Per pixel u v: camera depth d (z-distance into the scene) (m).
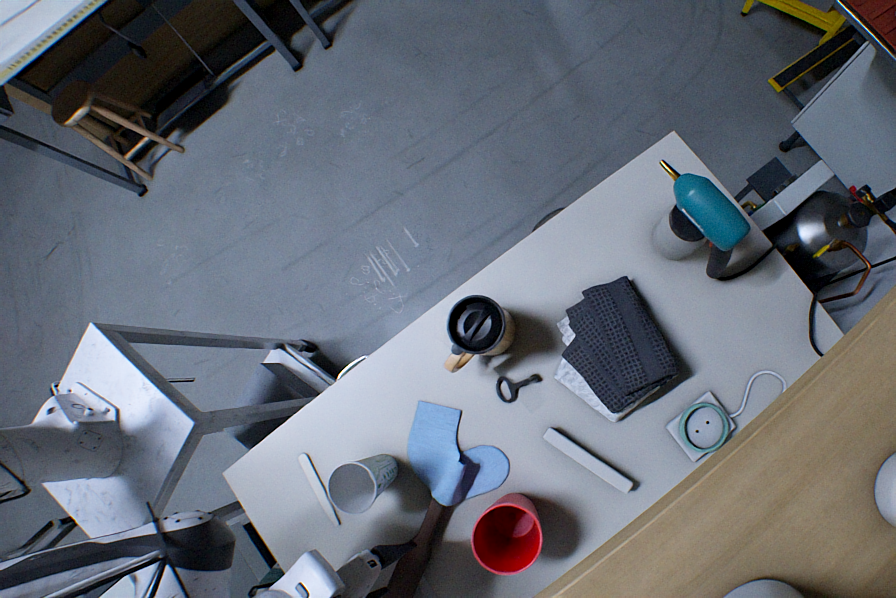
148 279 1.572
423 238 1.587
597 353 0.634
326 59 1.710
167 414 0.672
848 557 0.242
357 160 1.636
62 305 1.558
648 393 0.629
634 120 1.655
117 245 1.596
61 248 1.598
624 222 0.710
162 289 1.565
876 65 1.051
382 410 0.667
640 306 0.647
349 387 0.672
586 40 1.711
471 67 1.694
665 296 0.692
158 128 1.513
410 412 0.666
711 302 0.690
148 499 0.649
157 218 1.611
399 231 1.592
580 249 0.703
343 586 0.398
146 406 0.674
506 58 1.699
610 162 1.628
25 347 1.531
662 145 0.730
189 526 0.358
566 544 0.636
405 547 0.558
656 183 0.720
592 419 0.664
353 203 1.609
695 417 0.650
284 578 0.395
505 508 0.636
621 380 0.621
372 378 0.674
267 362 1.304
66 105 1.204
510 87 1.678
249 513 0.642
